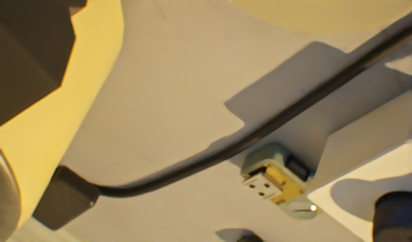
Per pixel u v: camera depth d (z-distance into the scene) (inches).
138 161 25.22
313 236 25.03
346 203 20.66
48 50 2.70
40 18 2.74
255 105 21.99
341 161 20.50
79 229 28.93
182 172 24.58
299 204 23.21
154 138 24.23
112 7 19.82
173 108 23.09
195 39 21.05
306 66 20.49
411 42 18.96
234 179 24.36
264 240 25.94
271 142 22.77
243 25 20.24
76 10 3.00
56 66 2.70
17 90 2.68
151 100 23.15
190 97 22.57
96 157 25.75
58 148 18.90
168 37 21.30
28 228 28.51
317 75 20.58
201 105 22.65
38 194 18.61
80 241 29.31
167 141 24.14
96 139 25.14
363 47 19.52
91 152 25.66
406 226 19.26
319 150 22.39
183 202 25.91
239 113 22.39
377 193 20.05
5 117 2.74
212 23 20.51
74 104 19.03
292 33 19.92
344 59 19.95
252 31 20.28
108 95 23.58
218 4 20.03
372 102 20.61
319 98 20.73
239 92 21.85
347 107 20.99
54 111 18.22
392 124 19.59
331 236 24.76
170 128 23.71
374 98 20.50
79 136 25.30
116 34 20.29
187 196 25.64
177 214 26.45
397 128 19.30
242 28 20.31
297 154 22.77
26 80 2.66
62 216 20.31
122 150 25.10
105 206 27.44
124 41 21.90
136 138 24.50
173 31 21.10
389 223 19.42
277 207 24.62
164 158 24.72
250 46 20.63
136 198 26.56
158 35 21.36
